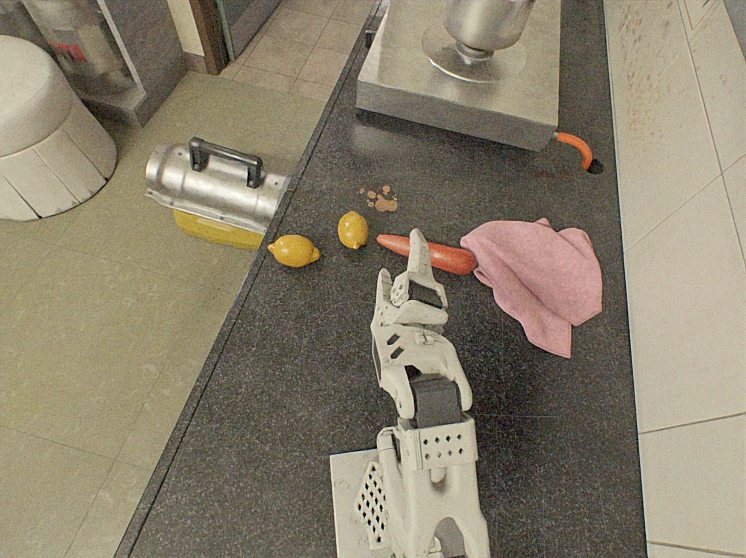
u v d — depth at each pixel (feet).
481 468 1.668
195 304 4.817
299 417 1.705
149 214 5.380
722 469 1.349
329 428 1.694
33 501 3.742
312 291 1.996
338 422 1.708
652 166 2.209
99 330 4.568
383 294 1.308
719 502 1.330
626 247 2.252
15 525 3.644
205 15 6.040
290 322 1.908
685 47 2.196
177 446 1.614
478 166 2.512
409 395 0.941
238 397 1.723
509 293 1.960
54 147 4.754
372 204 2.292
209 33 6.259
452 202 2.352
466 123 2.480
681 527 1.445
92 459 3.946
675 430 1.584
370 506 1.493
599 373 1.915
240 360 1.801
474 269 2.083
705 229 1.705
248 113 6.471
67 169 4.994
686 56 2.165
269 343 1.850
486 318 2.005
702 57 2.030
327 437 1.676
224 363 1.788
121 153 5.848
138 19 5.471
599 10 3.573
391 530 1.352
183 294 4.866
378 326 1.165
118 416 4.153
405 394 0.942
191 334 4.636
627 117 2.632
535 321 1.950
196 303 4.824
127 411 4.183
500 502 1.613
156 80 6.141
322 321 1.924
